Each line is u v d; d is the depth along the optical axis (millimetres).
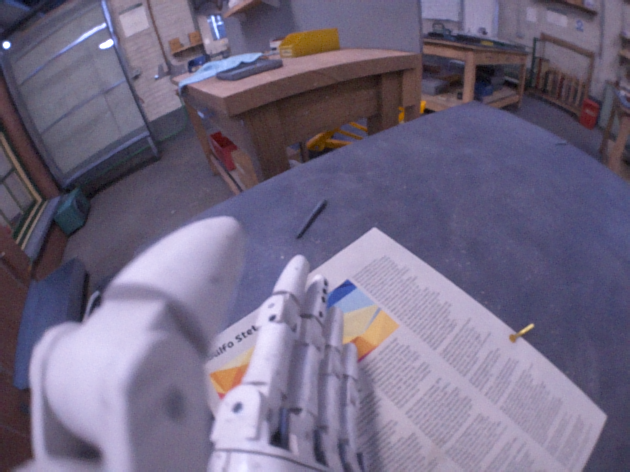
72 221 1904
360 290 203
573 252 172
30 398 665
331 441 75
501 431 101
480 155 314
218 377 167
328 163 349
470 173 287
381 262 218
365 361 161
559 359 116
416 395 137
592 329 116
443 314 173
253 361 76
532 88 2792
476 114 426
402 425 125
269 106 467
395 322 177
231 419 56
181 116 2803
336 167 339
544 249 186
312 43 622
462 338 156
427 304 182
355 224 257
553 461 65
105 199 2324
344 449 77
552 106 2565
